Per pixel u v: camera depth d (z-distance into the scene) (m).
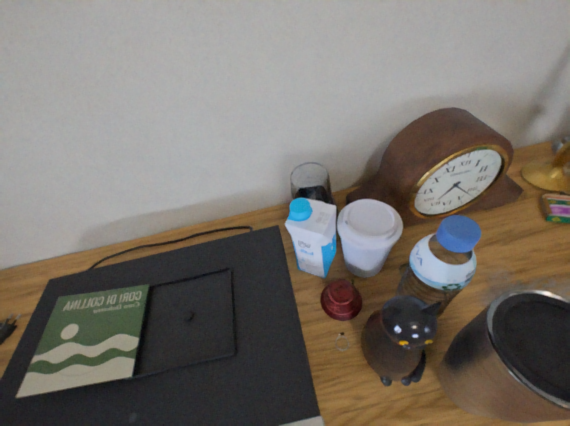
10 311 0.511
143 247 0.568
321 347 0.384
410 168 0.393
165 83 0.375
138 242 0.580
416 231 0.488
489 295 0.395
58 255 0.593
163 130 0.424
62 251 0.586
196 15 0.325
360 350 0.373
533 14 0.393
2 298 0.535
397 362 0.297
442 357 0.353
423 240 0.288
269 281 0.386
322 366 0.368
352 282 0.441
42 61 0.332
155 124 0.415
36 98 0.360
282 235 0.531
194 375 0.318
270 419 0.278
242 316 0.357
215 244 0.447
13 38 0.311
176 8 0.317
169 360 0.331
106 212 0.527
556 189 0.496
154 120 0.410
